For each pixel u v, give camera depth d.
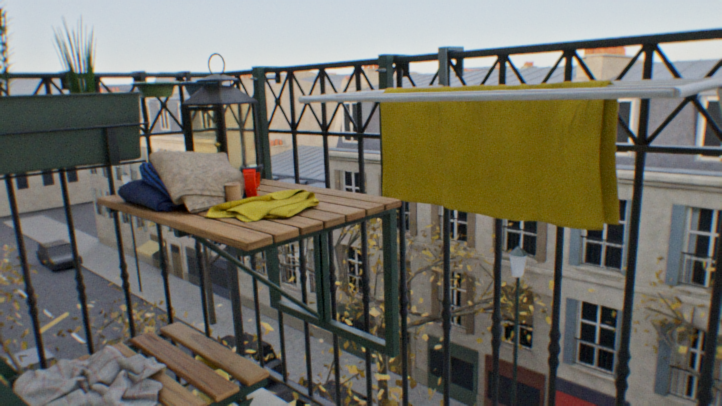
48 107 1.021
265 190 1.133
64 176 1.234
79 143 1.075
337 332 1.254
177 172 0.960
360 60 1.079
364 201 0.987
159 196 0.973
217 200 0.971
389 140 0.760
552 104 0.594
